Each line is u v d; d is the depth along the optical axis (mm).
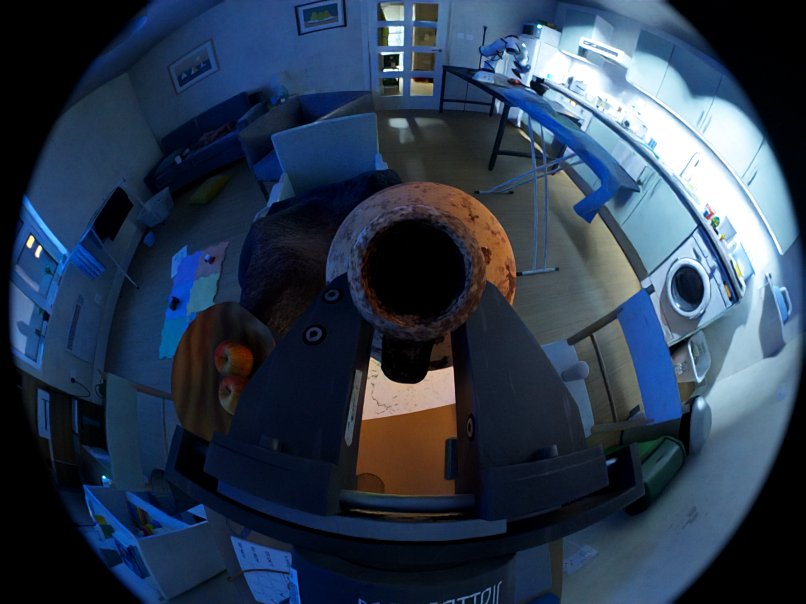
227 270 1390
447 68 1835
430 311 85
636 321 449
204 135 1564
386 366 91
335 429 54
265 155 1284
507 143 2216
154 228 1703
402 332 77
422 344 87
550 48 1270
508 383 64
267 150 1265
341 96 1218
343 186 502
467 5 1111
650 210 1107
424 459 349
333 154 674
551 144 2024
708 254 639
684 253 874
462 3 1088
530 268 1422
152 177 1482
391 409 386
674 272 988
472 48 1746
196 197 1686
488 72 1398
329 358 68
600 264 1476
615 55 616
